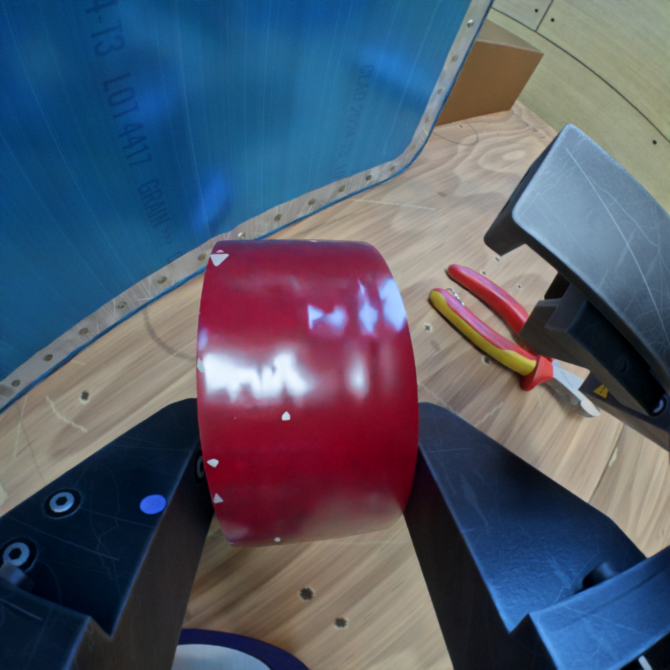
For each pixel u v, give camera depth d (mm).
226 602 122
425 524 65
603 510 177
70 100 63
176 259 165
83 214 100
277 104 125
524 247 264
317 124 153
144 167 106
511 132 369
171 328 175
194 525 61
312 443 67
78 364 153
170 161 113
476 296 227
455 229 252
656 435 81
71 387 147
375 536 151
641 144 361
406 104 182
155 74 78
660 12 188
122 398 153
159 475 57
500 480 61
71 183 86
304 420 67
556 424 198
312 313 74
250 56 95
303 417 67
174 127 101
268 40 93
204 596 121
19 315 104
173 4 60
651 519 179
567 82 400
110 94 72
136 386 157
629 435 208
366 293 79
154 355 166
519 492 57
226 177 144
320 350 70
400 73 152
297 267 82
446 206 262
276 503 68
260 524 70
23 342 115
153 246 144
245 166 146
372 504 75
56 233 95
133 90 77
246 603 124
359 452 69
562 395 196
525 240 51
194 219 151
